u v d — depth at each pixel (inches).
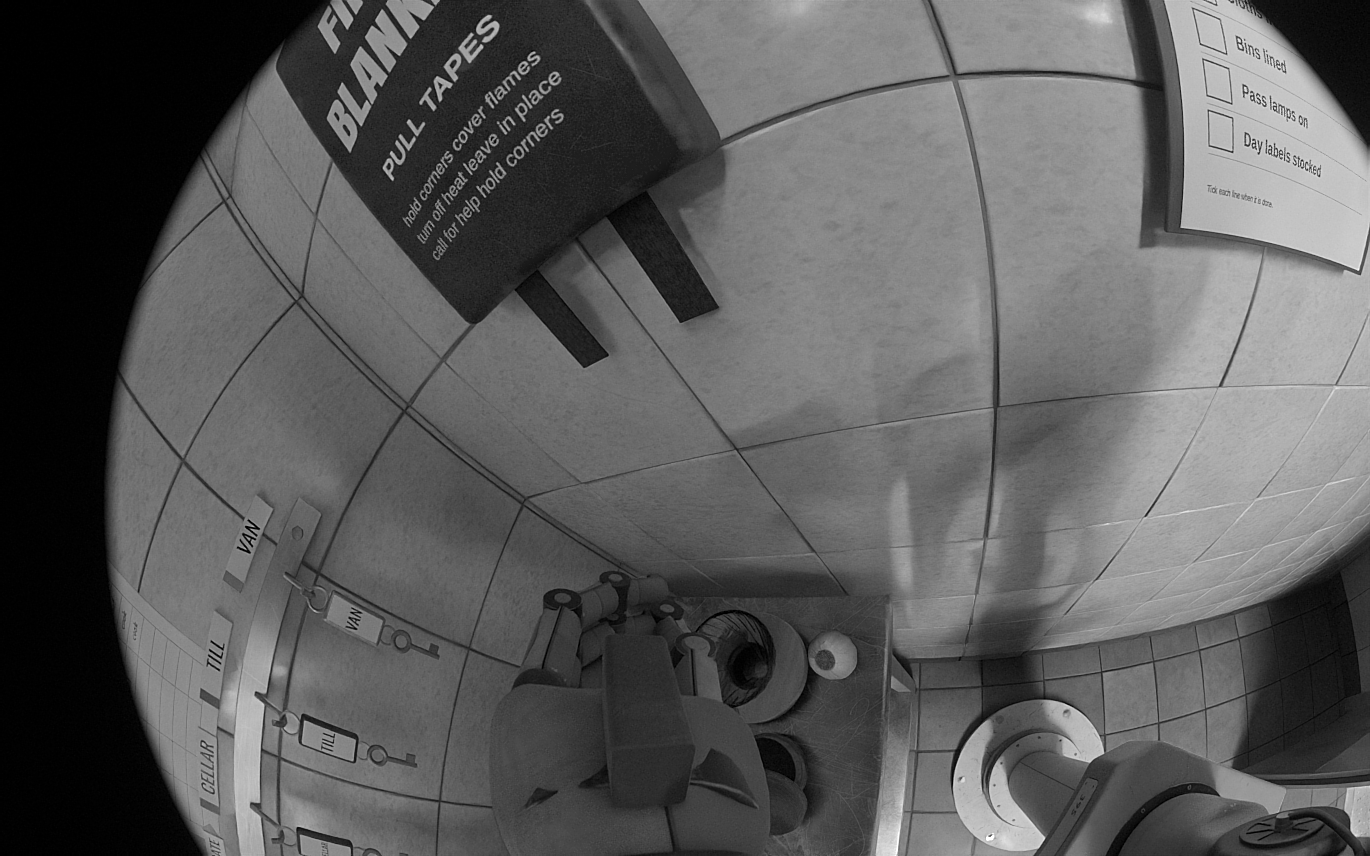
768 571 21.12
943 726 39.45
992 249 5.70
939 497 13.07
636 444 12.47
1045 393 8.35
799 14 2.51
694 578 23.97
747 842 2.55
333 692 6.29
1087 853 6.99
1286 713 14.30
